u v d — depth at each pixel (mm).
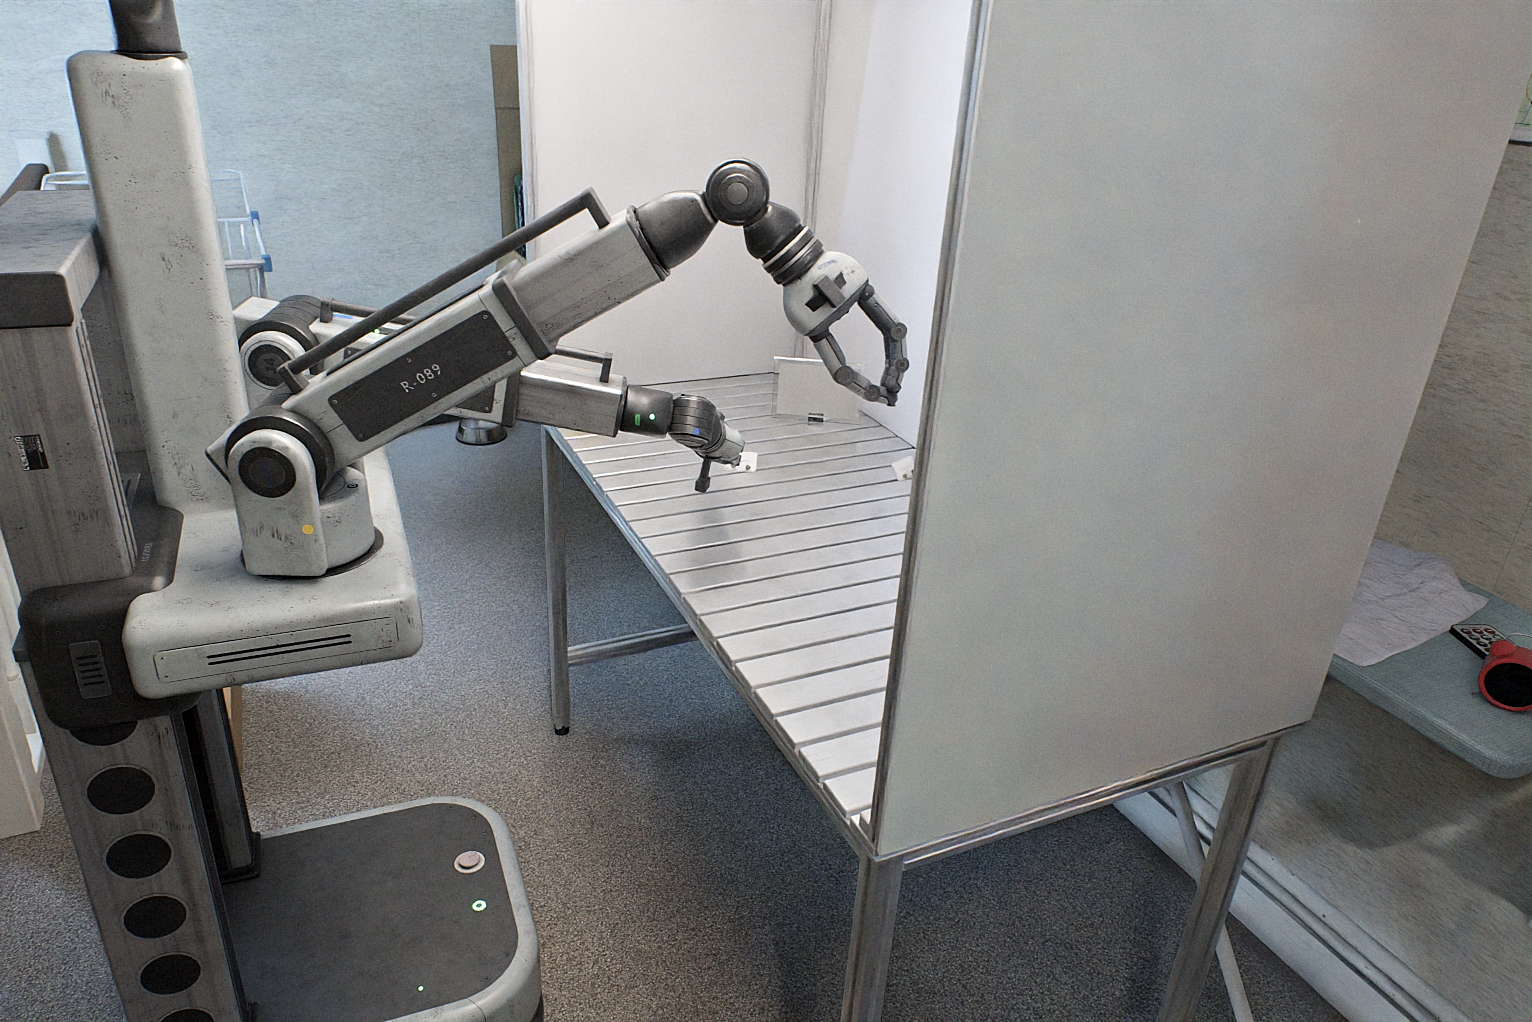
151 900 1254
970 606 946
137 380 1175
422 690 2588
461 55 4041
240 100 3794
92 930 1904
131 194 1097
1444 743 1176
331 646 1110
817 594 1486
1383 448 1109
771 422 2068
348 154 4016
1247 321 943
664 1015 1807
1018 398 867
